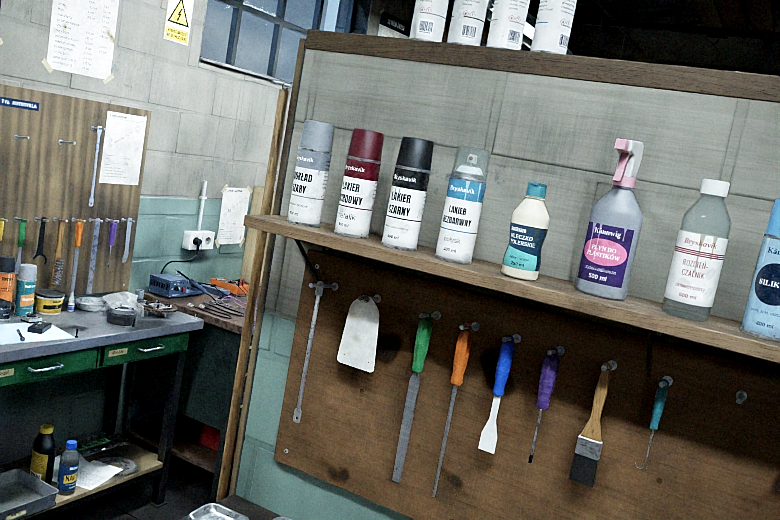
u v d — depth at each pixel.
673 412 1.221
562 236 1.313
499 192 1.364
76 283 3.141
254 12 3.900
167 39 3.292
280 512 1.628
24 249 2.892
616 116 1.261
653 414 1.189
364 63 1.485
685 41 7.020
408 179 1.298
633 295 1.260
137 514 3.198
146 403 3.689
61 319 2.854
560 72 1.302
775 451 1.153
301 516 1.602
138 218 3.382
